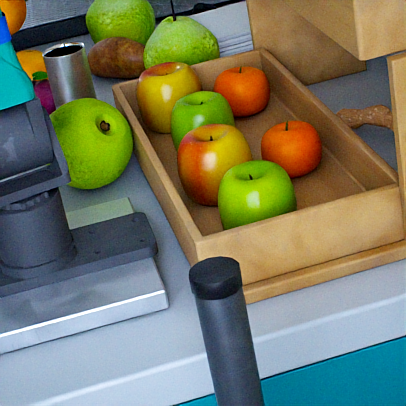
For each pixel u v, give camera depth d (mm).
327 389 826
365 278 839
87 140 1023
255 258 833
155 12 1536
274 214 852
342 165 982
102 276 878
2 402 775
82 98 1061
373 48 785
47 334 833
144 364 787
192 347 796
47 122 874
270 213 851
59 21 1627
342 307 808
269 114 1124
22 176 893
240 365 642
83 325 837
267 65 1167
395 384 841
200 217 942
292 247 837
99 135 1028
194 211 954
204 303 623
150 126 1123
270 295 835
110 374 783
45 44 1554
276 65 1132
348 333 809
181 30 1231
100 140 1026
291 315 811
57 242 879
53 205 869
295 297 832
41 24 1544
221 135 953
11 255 876
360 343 816
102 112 1043
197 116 1016
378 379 834
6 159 853
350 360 820
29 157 863
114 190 1066
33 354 825
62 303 851
